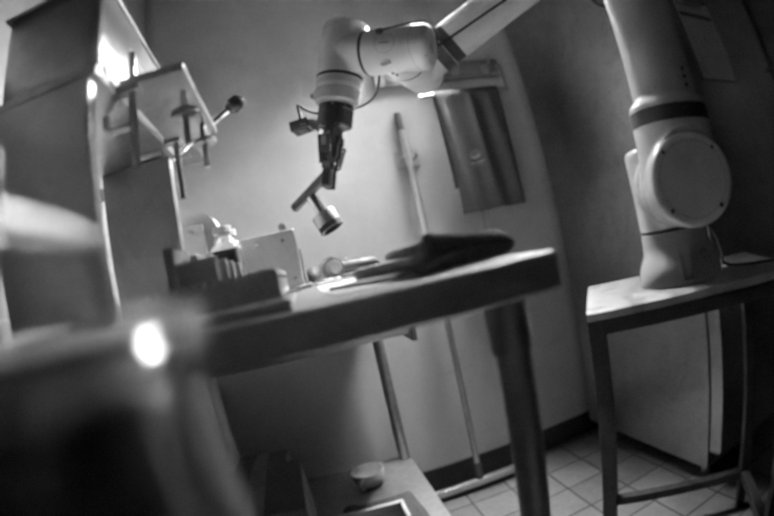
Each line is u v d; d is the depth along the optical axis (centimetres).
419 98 165.0
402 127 168.3
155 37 154.9
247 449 156.0
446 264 53.0
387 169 169.7
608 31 120.1
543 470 48.2
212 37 159.3
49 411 6.3
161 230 77.4
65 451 6.5
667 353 126.9
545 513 48.0
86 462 6.9
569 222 173.5
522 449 48.1
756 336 106.1
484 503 148.9
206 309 47.5
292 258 120.3
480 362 173.1
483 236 57.0
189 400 11.8
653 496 100.6
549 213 181.1
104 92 46.2
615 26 68.7
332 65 88.2
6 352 5.6
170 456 9.7
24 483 5.4
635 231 134.7
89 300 40.2
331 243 164.9
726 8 112.9
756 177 108.8
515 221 178.1
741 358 104.3
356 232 166.7
